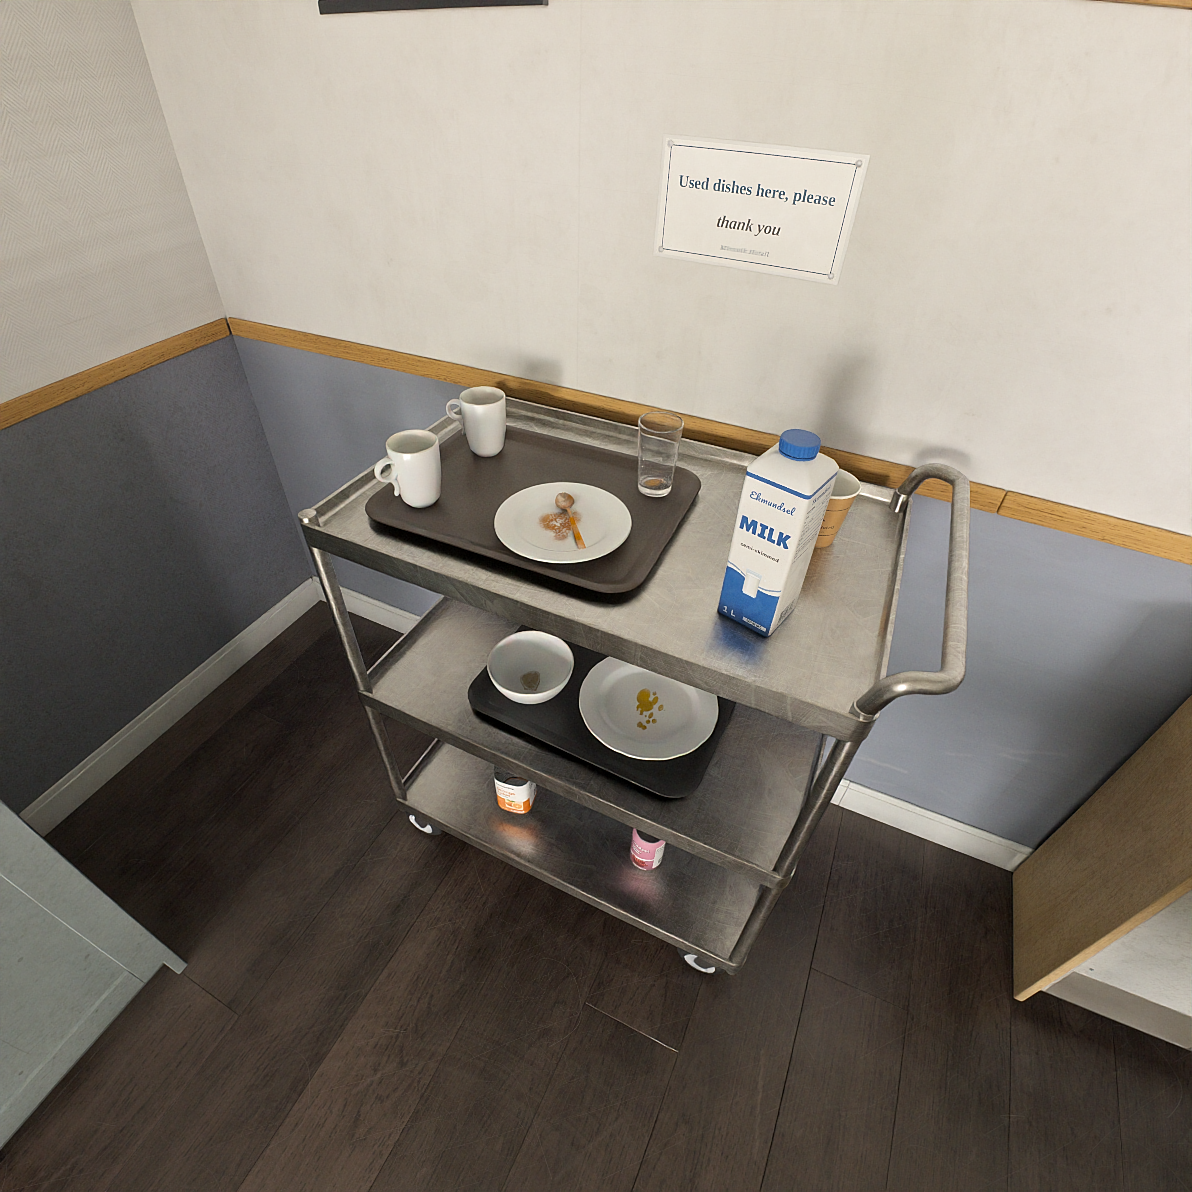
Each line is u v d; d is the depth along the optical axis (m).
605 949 1.266
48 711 1.348
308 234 1.217
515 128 0.936
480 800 1.348
